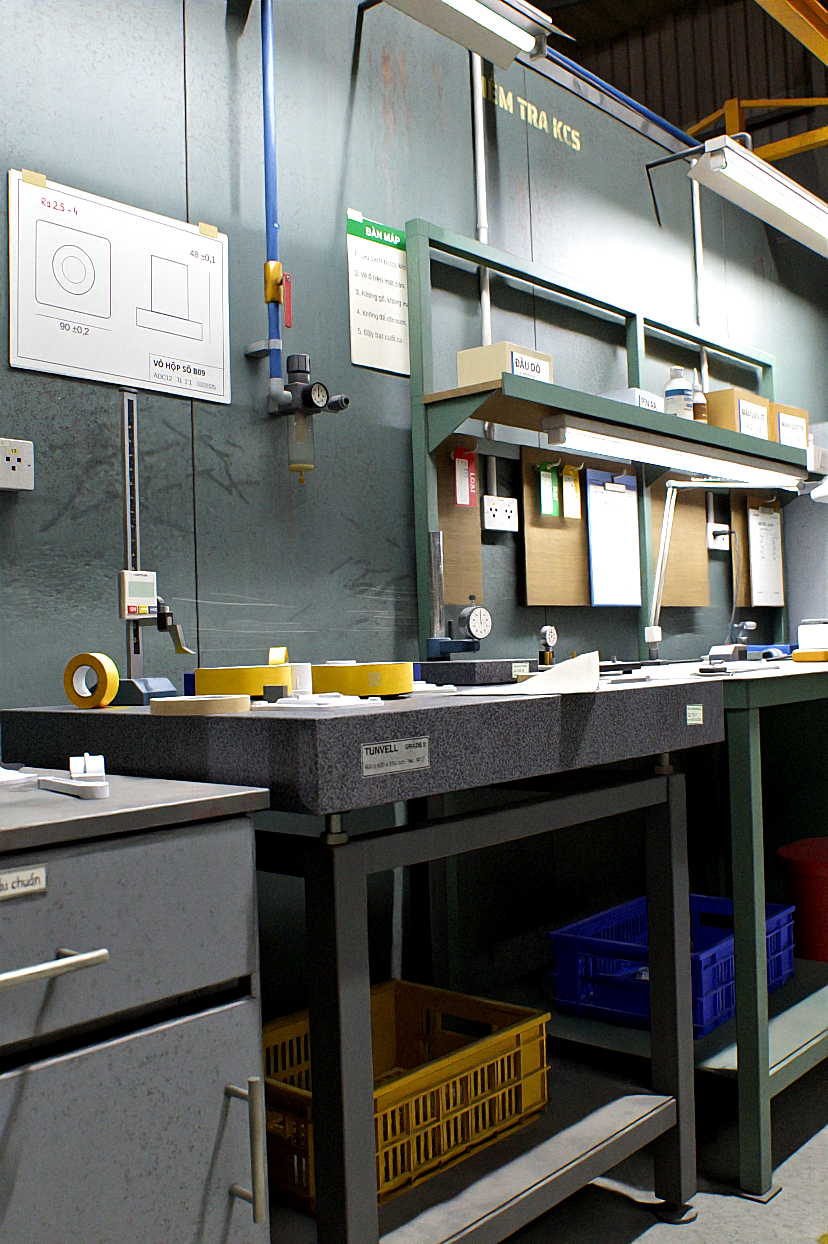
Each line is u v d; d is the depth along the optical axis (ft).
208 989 3.821
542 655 7.743
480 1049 5.294
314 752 3.902
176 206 6.423
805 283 13.021
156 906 3.547
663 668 8.492
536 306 9.005
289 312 6.601
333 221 7.355
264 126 6.680
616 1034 6.977
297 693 5.780
